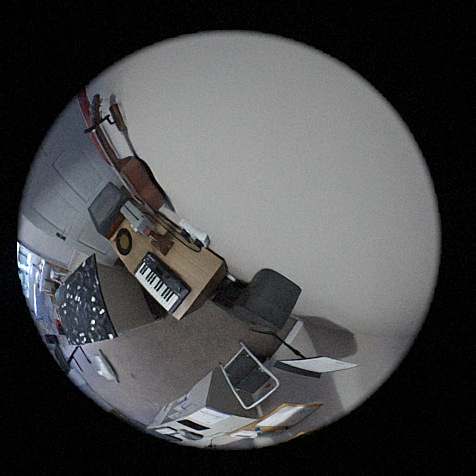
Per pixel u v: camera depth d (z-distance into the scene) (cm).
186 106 11.9
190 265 76.0
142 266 71.0
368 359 20.8
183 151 21.5
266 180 17.4
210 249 84.5
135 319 88.4
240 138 13.7
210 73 6.2
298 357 81.1
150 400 69.8
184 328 128.0
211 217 40.9
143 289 141.5
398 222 6.4
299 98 5.8
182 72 6.2
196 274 74.3
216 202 31.4
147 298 137.9
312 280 32.9
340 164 8.8
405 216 5.1
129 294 101.7
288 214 20.2
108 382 63.0
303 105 6.3
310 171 12.0
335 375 32.8
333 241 17.6
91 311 51.0
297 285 42.6
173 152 23.3
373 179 6.8
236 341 123.8
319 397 24.7
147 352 111.1
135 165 31.5
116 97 10.1
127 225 84.8
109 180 91.1
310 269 29.1
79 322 44.7
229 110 10.6
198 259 77.2
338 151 7.9
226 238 48.5
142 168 33.6
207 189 28.8
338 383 24.6
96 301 54.4
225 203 29.4
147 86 8.4
